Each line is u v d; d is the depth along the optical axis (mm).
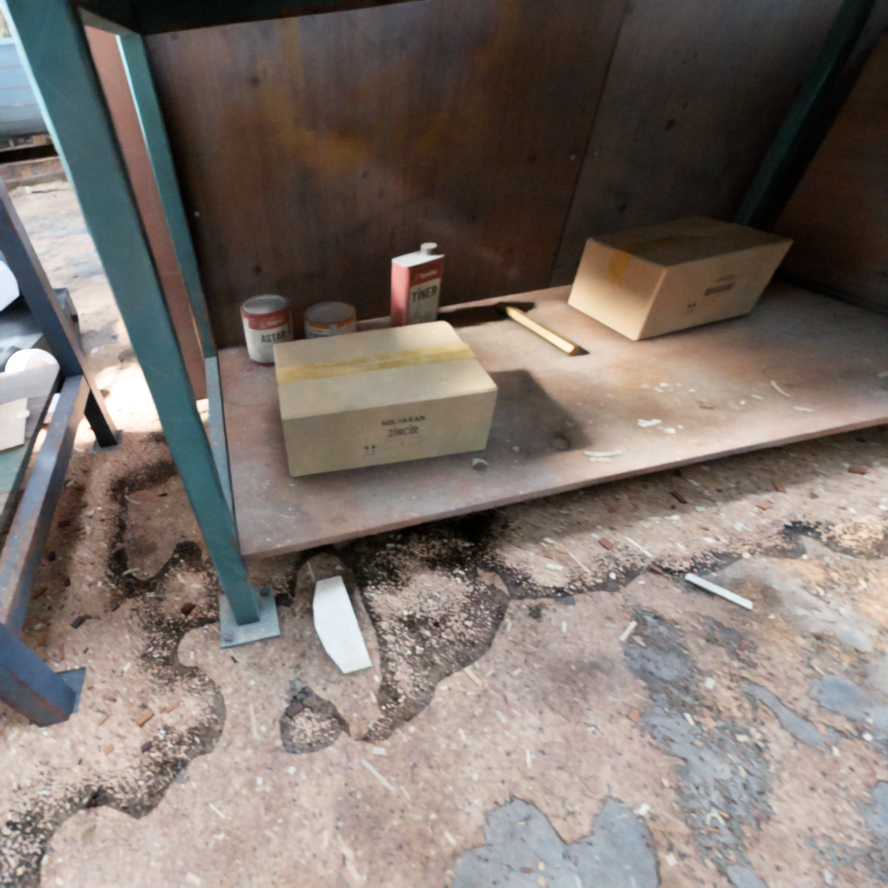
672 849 547
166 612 830
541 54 968
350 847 570
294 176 1022
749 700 653
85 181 346
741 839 549
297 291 1194
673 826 561
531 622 761
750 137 1170
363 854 564
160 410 487
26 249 879
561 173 1131
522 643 737
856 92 1006
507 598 797
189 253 984
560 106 1037
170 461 1146
